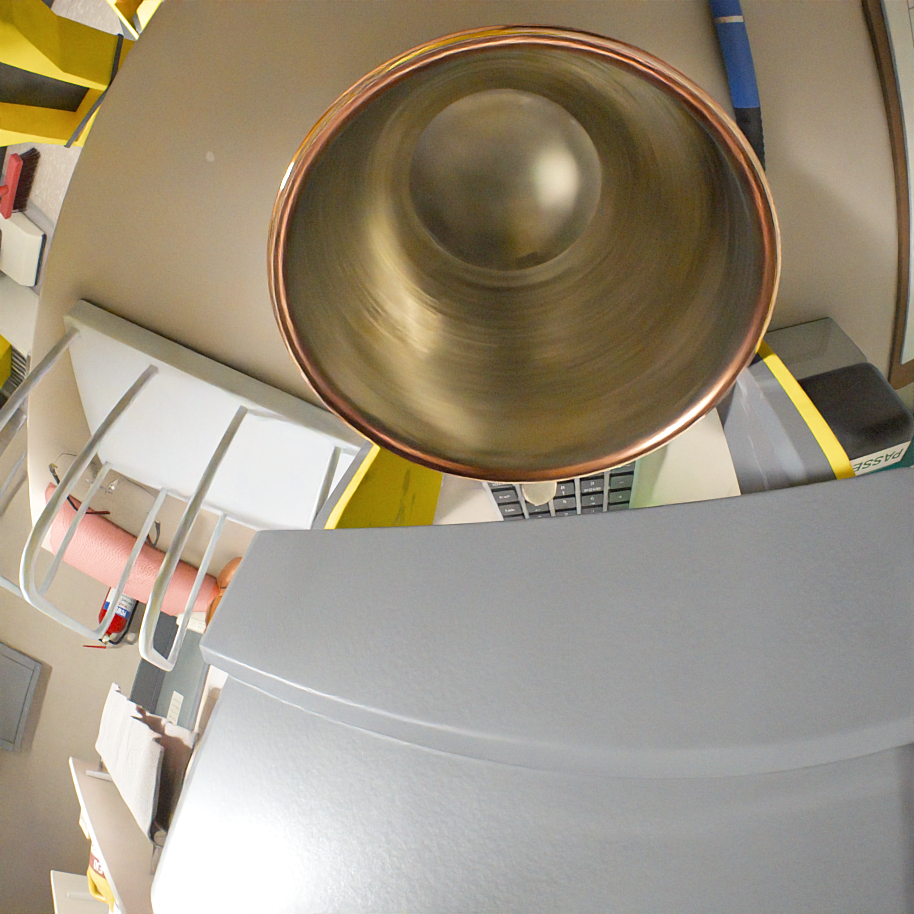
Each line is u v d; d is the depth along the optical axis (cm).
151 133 9.9
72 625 14.3
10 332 93.9
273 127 10.5
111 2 24.3
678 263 8.8
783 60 6.3
